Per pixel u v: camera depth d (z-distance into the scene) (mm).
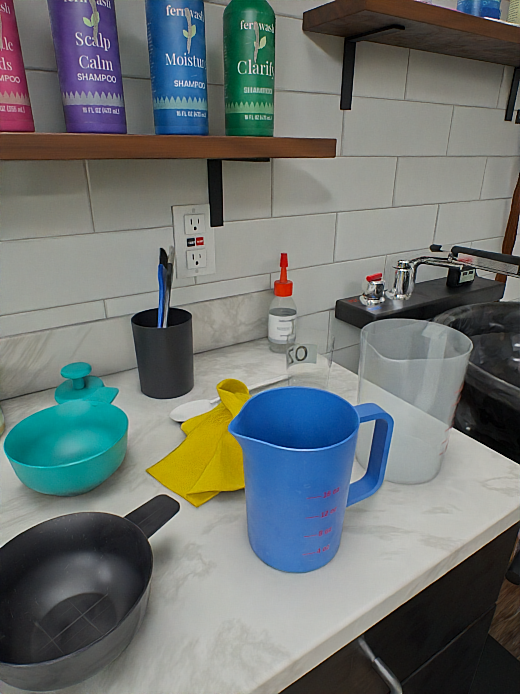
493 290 1009
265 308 832
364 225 915
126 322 696
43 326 647
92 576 362
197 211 708
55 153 436
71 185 605
